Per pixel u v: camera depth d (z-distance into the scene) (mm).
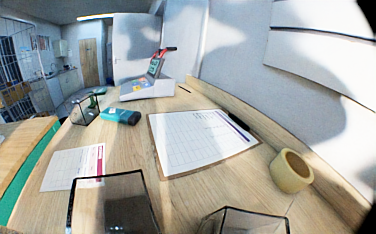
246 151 226
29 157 99
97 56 2968
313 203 78
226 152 221
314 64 105
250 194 135
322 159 103
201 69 581
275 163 163
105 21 2608
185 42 692
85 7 1335
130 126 276
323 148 108
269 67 234
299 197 102
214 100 492
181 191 147
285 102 208
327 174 83
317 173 106
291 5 92
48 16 954
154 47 1942
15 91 360
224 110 416
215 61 462
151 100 435
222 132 285
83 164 151
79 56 2641
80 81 3133
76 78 2866
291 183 111
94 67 3142
